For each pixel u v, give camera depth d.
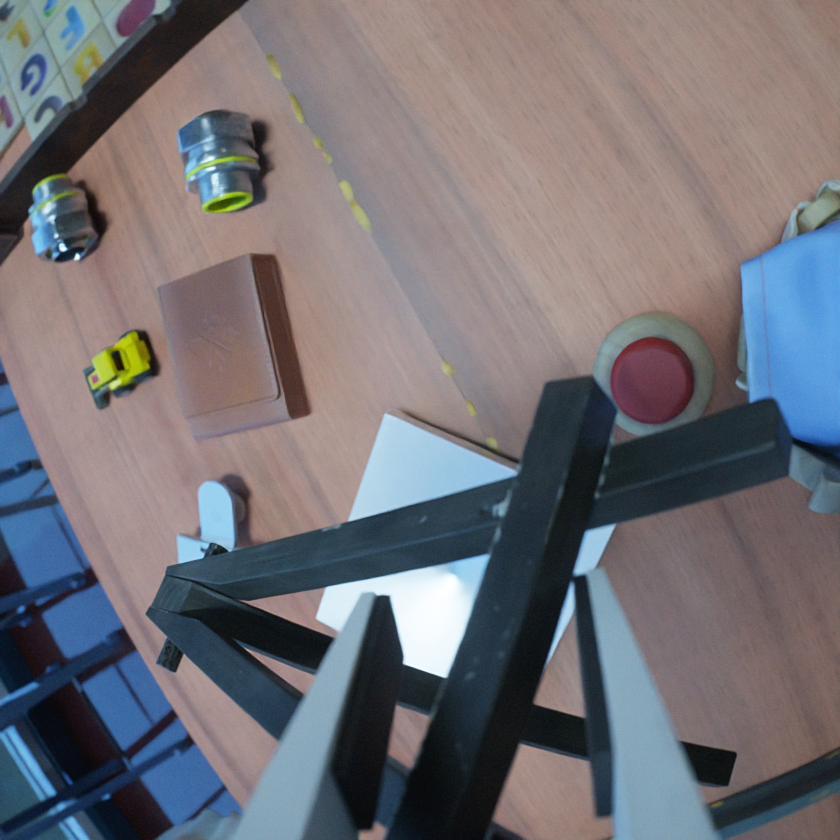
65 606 2.063
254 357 0.413
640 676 0.068
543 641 0.083
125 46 0.395
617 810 0.059
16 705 1.585
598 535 0.371
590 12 0.349
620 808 0.056
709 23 0.328
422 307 0.406
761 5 0.315
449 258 0.397
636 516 0.097
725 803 0.374
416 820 0.071
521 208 0.380
